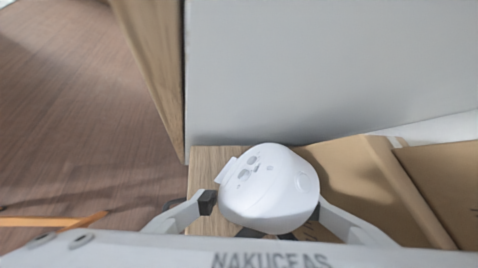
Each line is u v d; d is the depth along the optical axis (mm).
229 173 117
